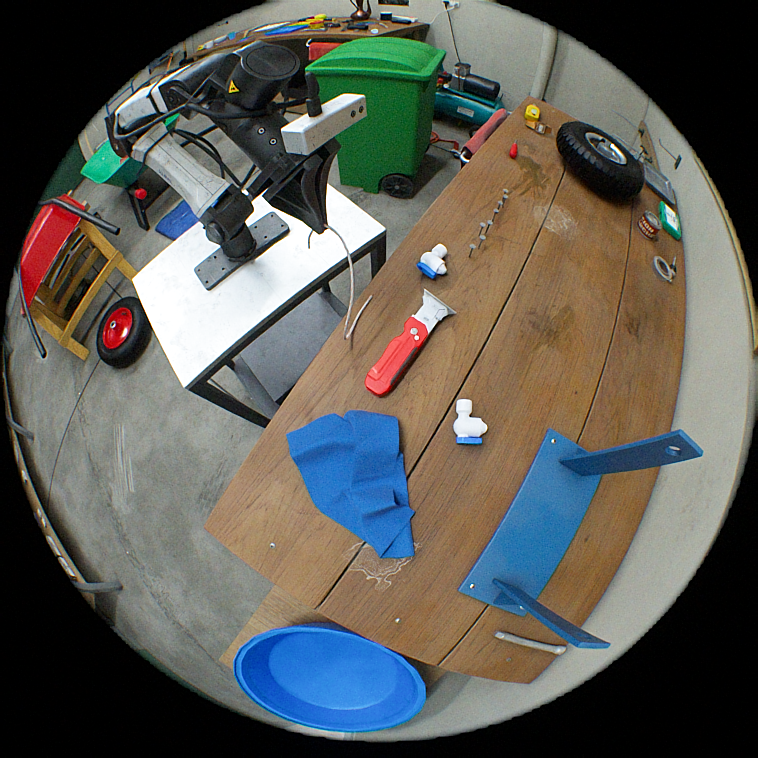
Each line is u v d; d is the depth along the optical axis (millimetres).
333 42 1765
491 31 1170
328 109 231
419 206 1658
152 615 975
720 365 341
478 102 1627
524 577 375
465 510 418
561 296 521
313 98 209
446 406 464
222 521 411
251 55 178
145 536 1125
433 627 362
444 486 430
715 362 361
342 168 1598
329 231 618
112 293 1537
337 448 433
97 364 1393
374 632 361
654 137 892
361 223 623
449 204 584
